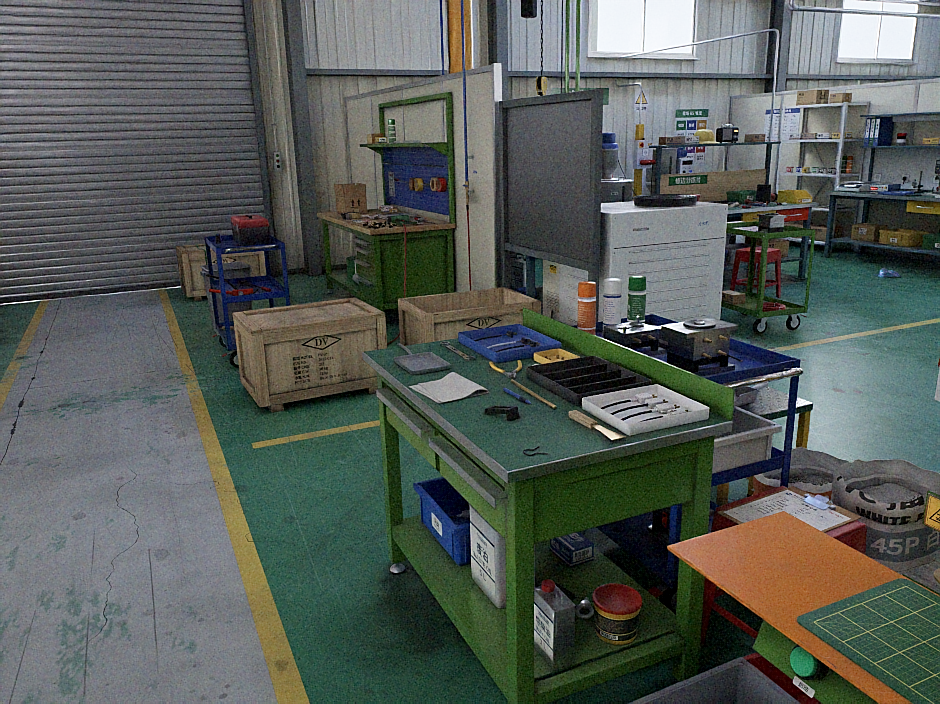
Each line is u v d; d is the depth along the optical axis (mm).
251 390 4430
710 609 2218
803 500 2174
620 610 1939
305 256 8877
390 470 2558
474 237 5939
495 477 1717
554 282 5240
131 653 2294
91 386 4885
